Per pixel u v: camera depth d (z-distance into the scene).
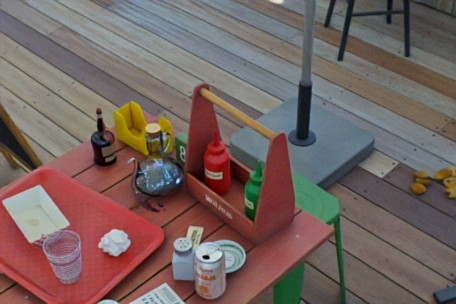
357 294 2.421
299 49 3.658
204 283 1.456
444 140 3.056
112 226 1.669
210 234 1.650
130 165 1.843
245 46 3.693
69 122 3.219
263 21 3.891
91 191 1.734
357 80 3.426
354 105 3.269
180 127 3.171
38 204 1.729
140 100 3.340
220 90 3.392
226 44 3.713
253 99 3.324
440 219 2.688
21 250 1.615
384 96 3.318
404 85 3.384
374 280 2.467
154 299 1.500
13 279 1.524
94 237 1.642
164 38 3.776
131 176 1.809
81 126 3.194
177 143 1.808
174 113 3.254
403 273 2.487
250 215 1.630
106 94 3.385
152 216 1.696
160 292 1.515
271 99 3.321
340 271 2.259
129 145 1.907
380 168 2.924
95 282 1.538
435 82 3.398
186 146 1.778
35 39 3.803
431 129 3.118
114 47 3.717
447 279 2.469
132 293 1.516
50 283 1.538
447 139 3.060
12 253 1.609
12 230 1.665
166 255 1.598
